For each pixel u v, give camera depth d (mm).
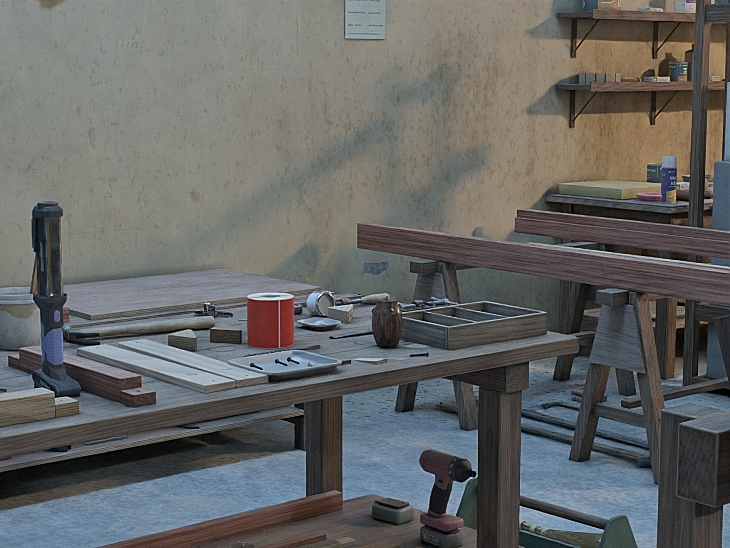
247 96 5501
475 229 6353
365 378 2799
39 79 4944
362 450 5077
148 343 3019
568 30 6588
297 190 5703
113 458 4965
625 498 4522
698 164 5883
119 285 5045
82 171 5089
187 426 4770
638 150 6995
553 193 6646
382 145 5957
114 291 4911
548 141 6586
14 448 2335
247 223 5567
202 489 4605
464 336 3054
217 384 2643
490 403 3141
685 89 6823
